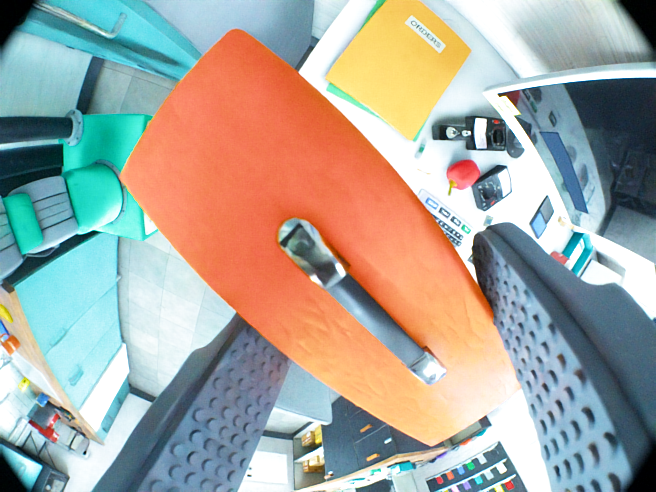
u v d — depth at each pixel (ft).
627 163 0.451
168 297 4.575
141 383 6.150
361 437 5.100
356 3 0.995
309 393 2.432
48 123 0.611
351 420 5.858
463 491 5.671
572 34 0.501
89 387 3.123
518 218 1.911
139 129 1.022
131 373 5.854
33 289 1.463
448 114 1.419
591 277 2.313
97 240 2.839
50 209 0.607
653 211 0.421
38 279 1.550
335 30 1.093
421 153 1.508
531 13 0.605
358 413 5.785
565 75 0.453
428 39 1.102
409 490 7.455
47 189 0.574
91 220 0.944
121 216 1.236
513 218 1.902
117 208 1.150
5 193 0.492
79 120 0.849
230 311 4.917
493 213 1.847
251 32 1.192
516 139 1.480
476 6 0.857
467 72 1.260
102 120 0.922
